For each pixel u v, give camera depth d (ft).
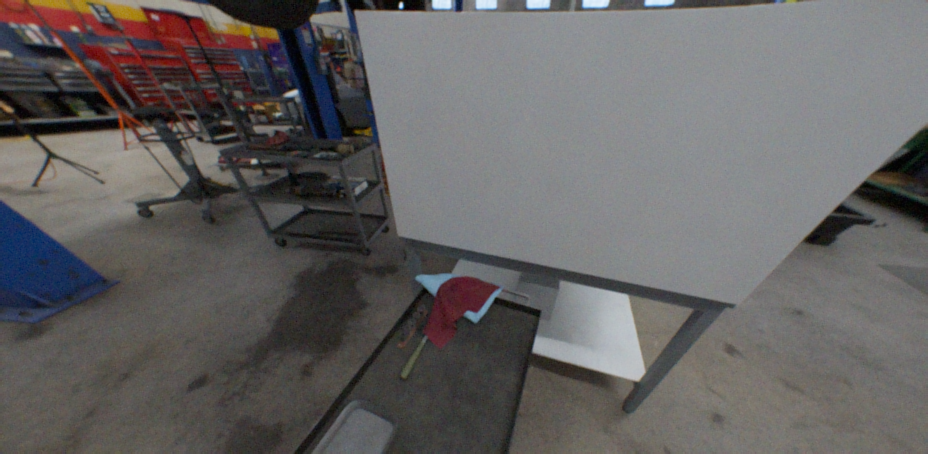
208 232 8.540
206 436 4.128
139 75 17.805
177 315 5.910
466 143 2.614
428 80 2.384
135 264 7.219
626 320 5.216
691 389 4.946
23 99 15.082
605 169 2.392
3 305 5.975
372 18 2.238
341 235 7.795
